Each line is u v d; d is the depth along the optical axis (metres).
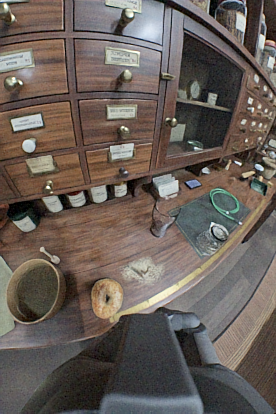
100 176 0.307
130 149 0.295
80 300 0.207
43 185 0.256
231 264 0.827
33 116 0.177
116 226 0.418
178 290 0.232
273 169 0.608
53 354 0.290
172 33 0.176
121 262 0.307
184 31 0.180
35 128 0.188
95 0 0.109
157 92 0.242
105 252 0.332
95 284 0.234
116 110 0.233
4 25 0.082
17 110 0.160
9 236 0.317
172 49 0.196
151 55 0.193
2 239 0.299
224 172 0.752
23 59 0.123
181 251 0.331
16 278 0.200
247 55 0.243
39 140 0.204
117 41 0.161
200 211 0.472
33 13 0.090
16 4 0.071
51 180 0.258
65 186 0.282
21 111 0.164
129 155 0.304
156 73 0.218
